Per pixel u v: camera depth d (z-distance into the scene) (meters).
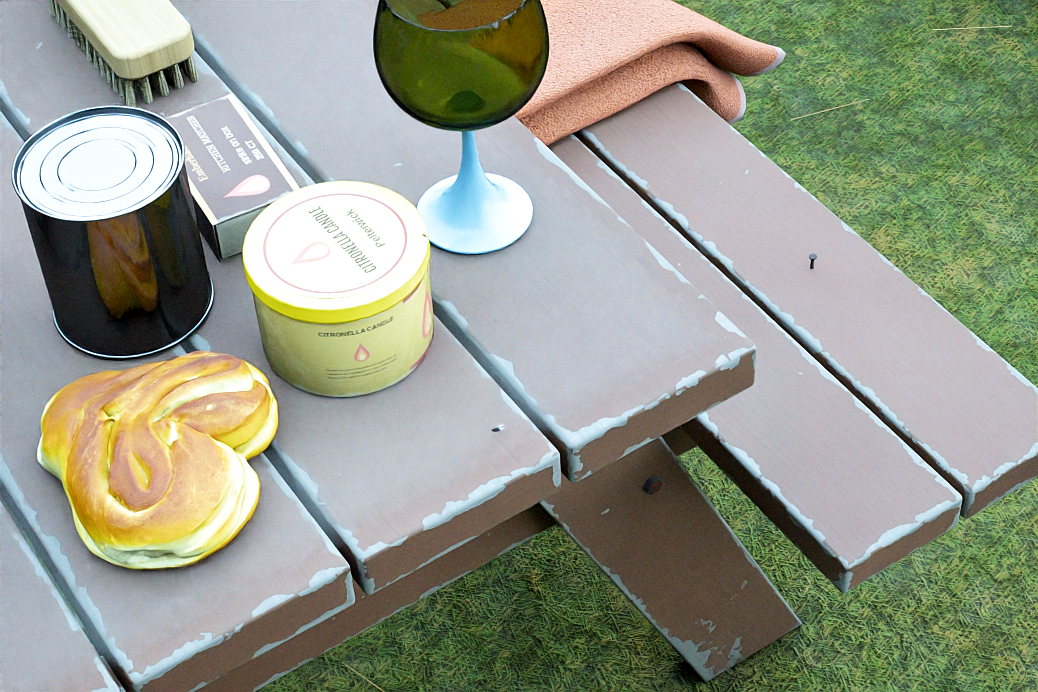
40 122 1.411
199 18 1.485
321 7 1.488
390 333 1.192
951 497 1.532
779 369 1.629
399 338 1.200
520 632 1.993
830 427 1.585
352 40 1.459
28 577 1.137
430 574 1.627
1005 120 2.489
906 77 2.554
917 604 1.996
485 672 1.963
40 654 1.100
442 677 1.961
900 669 1.945
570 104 1.830
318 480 1.177
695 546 1.766
